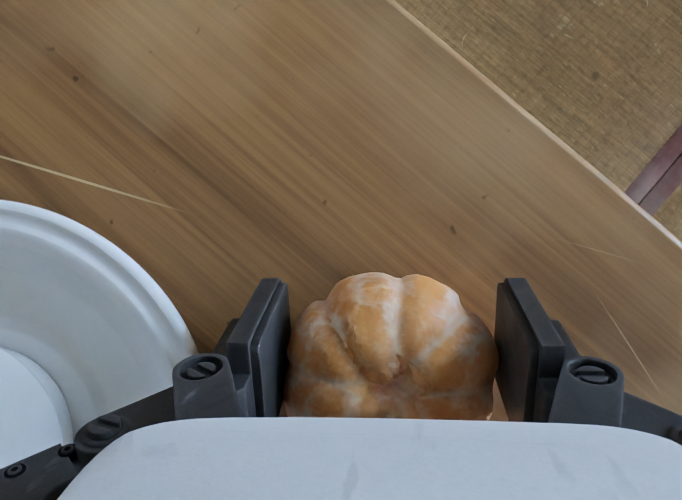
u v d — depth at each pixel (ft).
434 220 0.578
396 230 0.581
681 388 0.566
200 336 0.595
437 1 2.841
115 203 0.598
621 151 2.799
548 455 0.258
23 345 0.571
